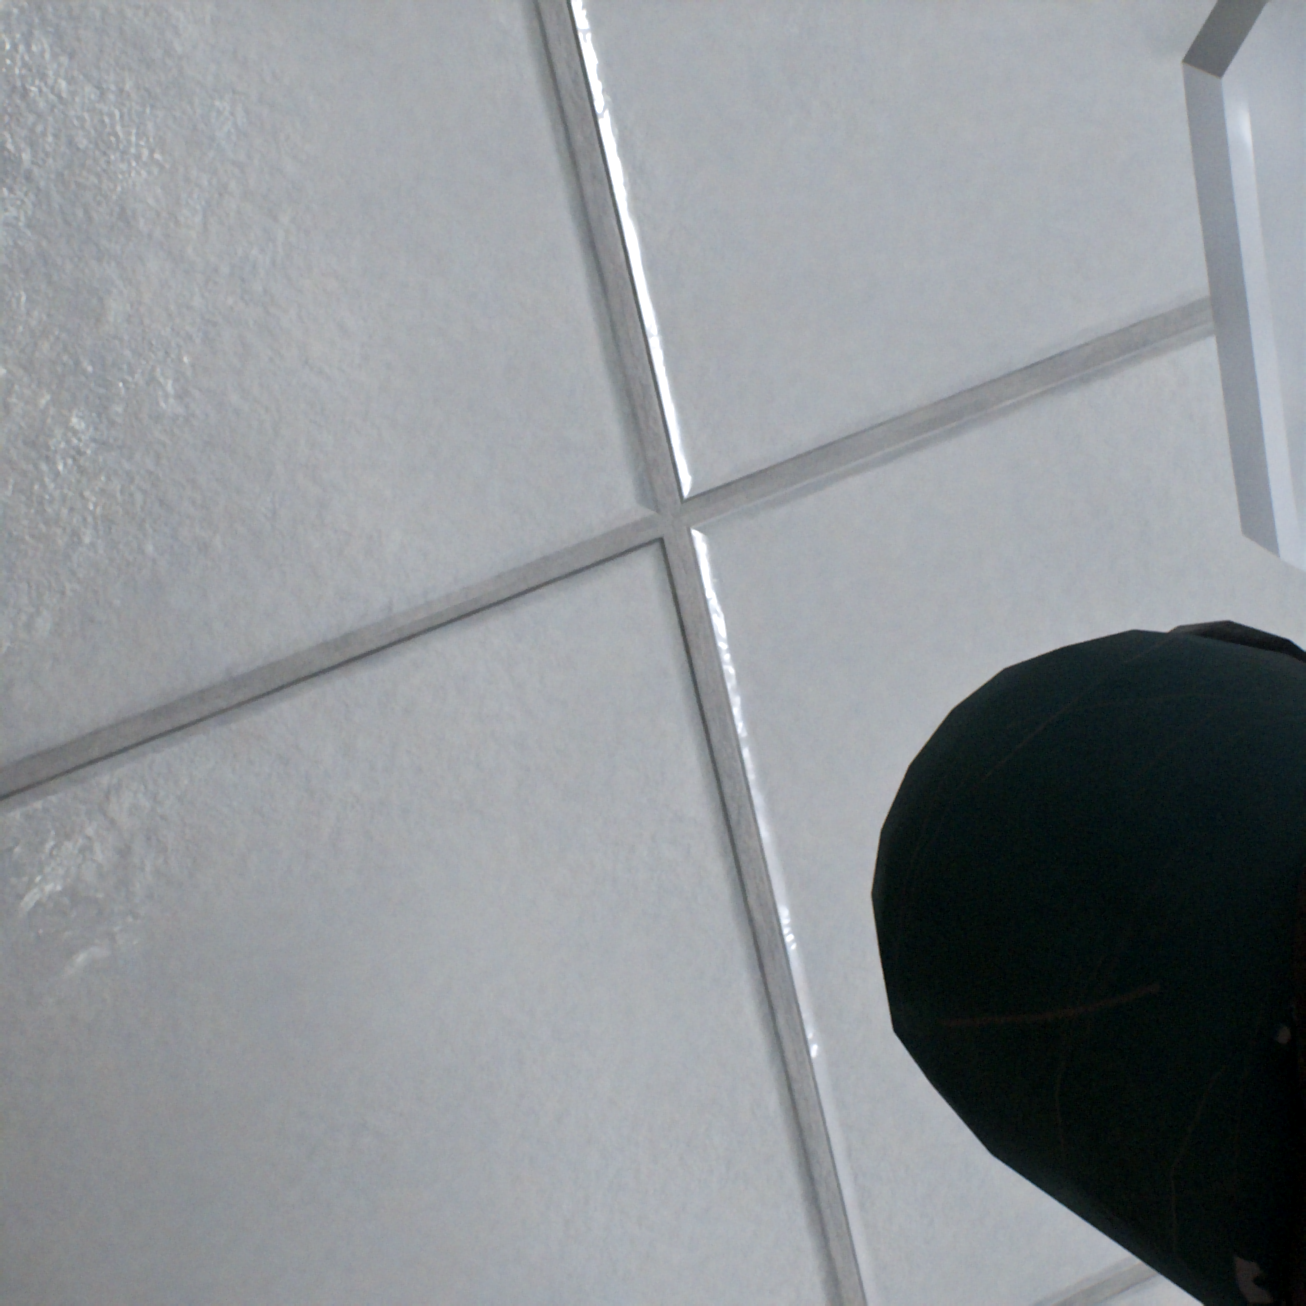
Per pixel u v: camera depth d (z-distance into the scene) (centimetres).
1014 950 10.0
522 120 36.2
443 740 39.0
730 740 40.8
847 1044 43.6
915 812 10.6
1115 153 39.7
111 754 37.2
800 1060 43.4
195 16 34.2
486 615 38.6
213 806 38.1
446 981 40.5
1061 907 9.9
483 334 37.1
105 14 33.8
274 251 35.6
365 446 37.0
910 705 41.7
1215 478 42.3
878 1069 44.0
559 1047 41.6
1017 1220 46.2
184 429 36.0
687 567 39.5
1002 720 10.5
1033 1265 46.7
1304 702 10.1
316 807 38.7
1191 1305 48.4
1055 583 41.9
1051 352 40.4
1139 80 39.4
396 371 36.8
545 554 38.6
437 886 39.8
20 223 34.3
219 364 35.9
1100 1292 47.5
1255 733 9.9
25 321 34.7
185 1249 40.4
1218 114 39.1
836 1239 44.9
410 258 36.3
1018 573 41.6
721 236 37.8
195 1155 39.9
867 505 40.2
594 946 41.2
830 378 39.2
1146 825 9.8
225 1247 40.7
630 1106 42.5
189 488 36.3
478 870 40.0
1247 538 42.9
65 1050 38.6
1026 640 42.1
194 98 34.5
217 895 38.6
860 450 39.8
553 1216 42.7
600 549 38.9
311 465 36.8
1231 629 11.4
